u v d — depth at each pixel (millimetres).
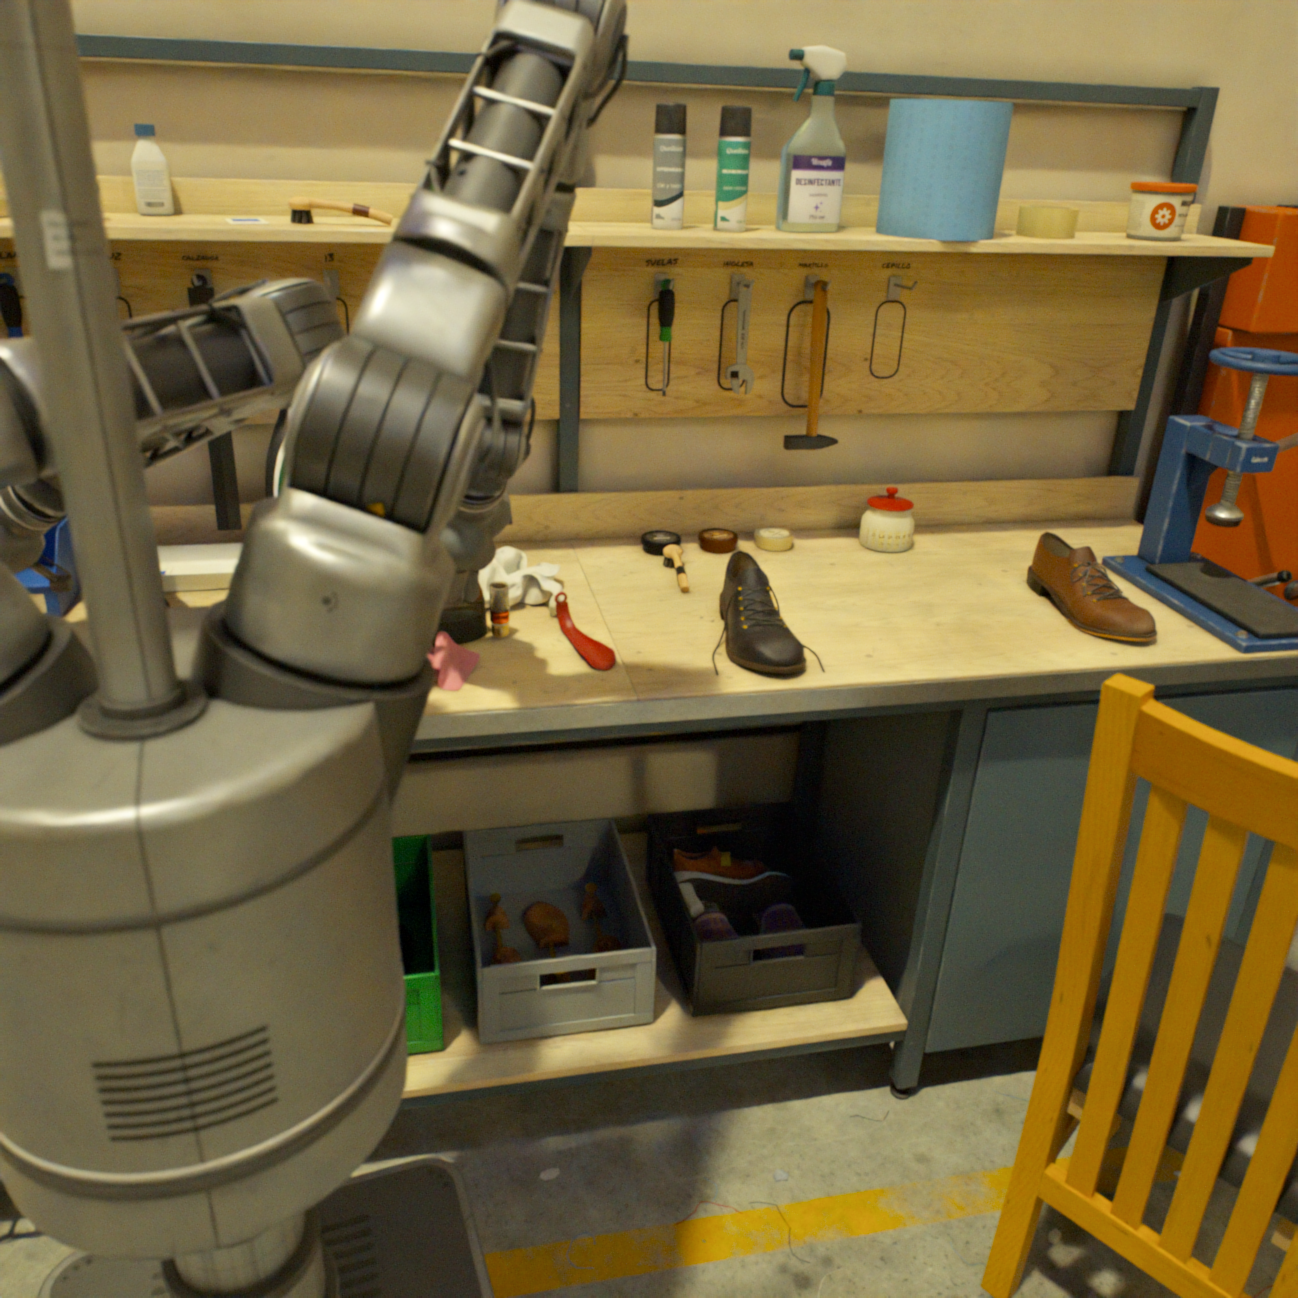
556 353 1979
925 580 1996
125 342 921
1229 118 2105
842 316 2059
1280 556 2416
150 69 1717
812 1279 1740
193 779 746
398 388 812
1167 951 1712
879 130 1981
